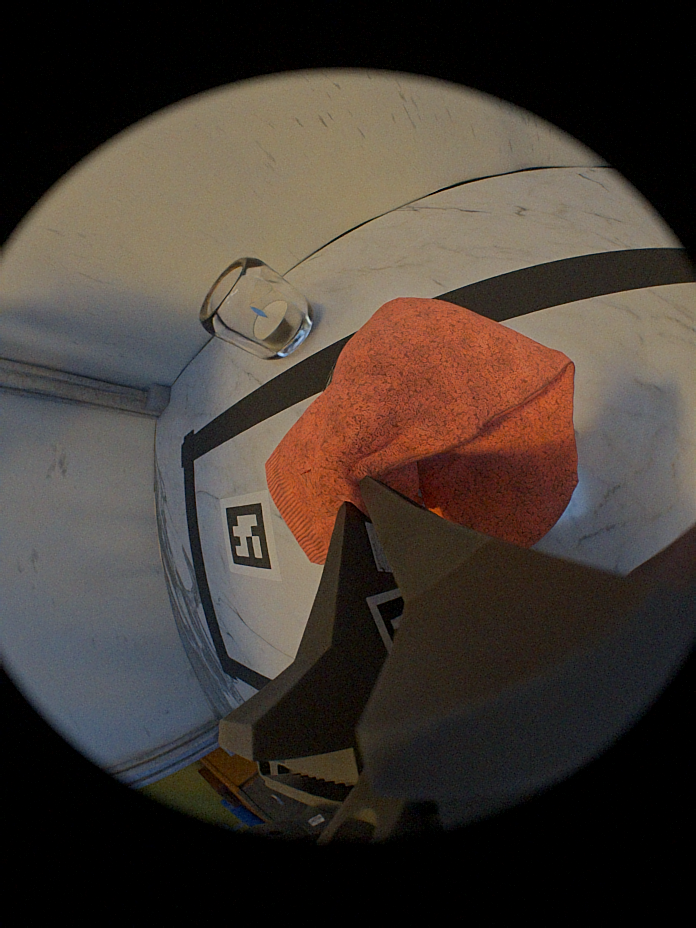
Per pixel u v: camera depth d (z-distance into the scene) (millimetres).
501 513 86
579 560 69
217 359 249
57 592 145
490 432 86
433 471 104
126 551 270
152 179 58
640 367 55
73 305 123
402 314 80
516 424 83
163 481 313
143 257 125
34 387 150
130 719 121
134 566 272
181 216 103
